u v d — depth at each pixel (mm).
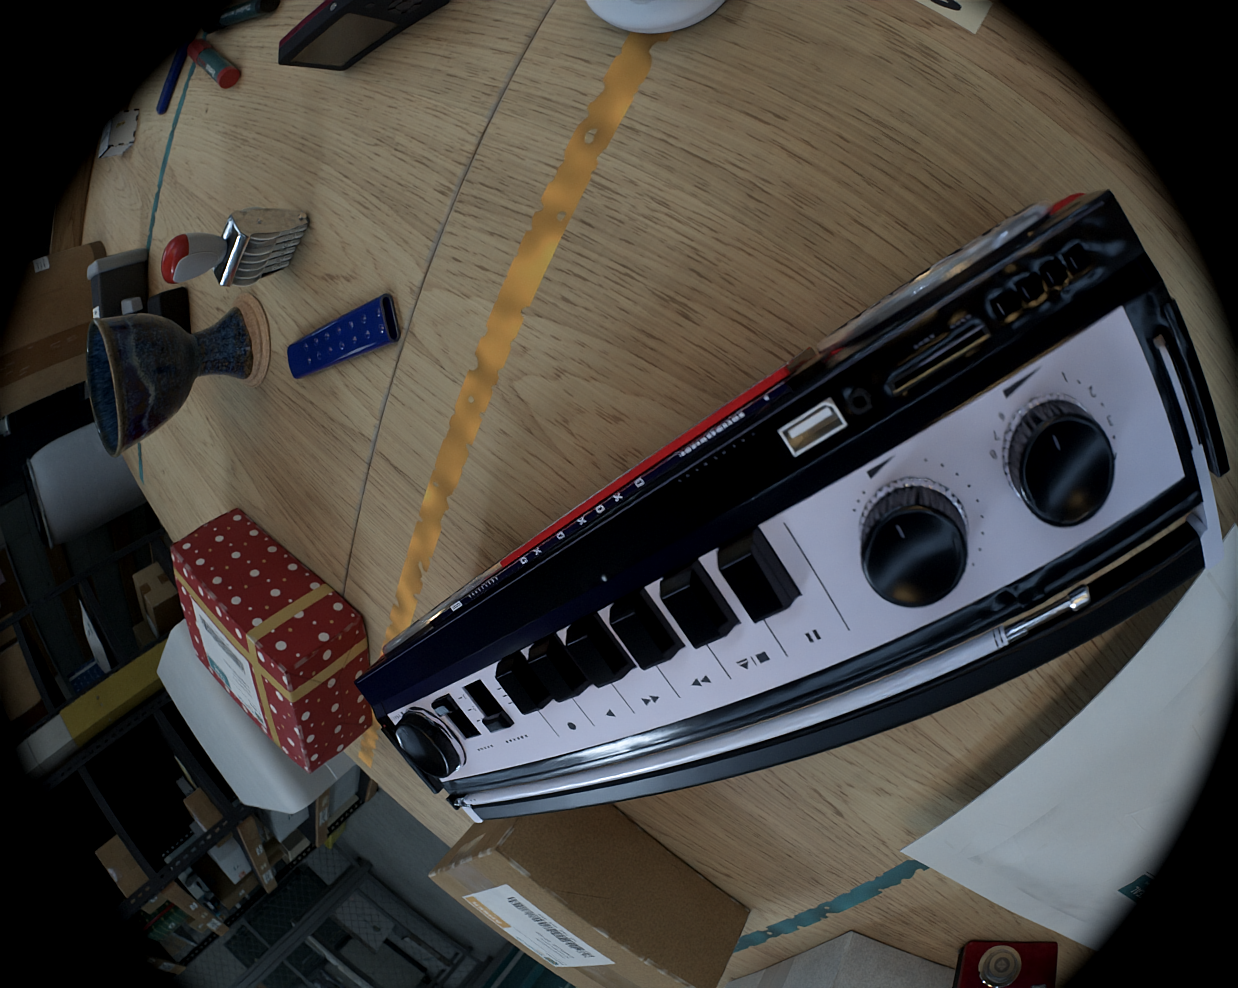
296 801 792
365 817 2955
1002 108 139
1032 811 201
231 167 326
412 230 277
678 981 302
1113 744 172
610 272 242
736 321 227
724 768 180
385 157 266
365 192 281
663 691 173
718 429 139
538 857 324
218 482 484
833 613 139
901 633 132
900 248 186
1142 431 86
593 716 191
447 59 226
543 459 296
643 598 160
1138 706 163
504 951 2610
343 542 406
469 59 222
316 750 421
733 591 141
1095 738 179
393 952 4583
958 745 249
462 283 277
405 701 247
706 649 160
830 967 316
